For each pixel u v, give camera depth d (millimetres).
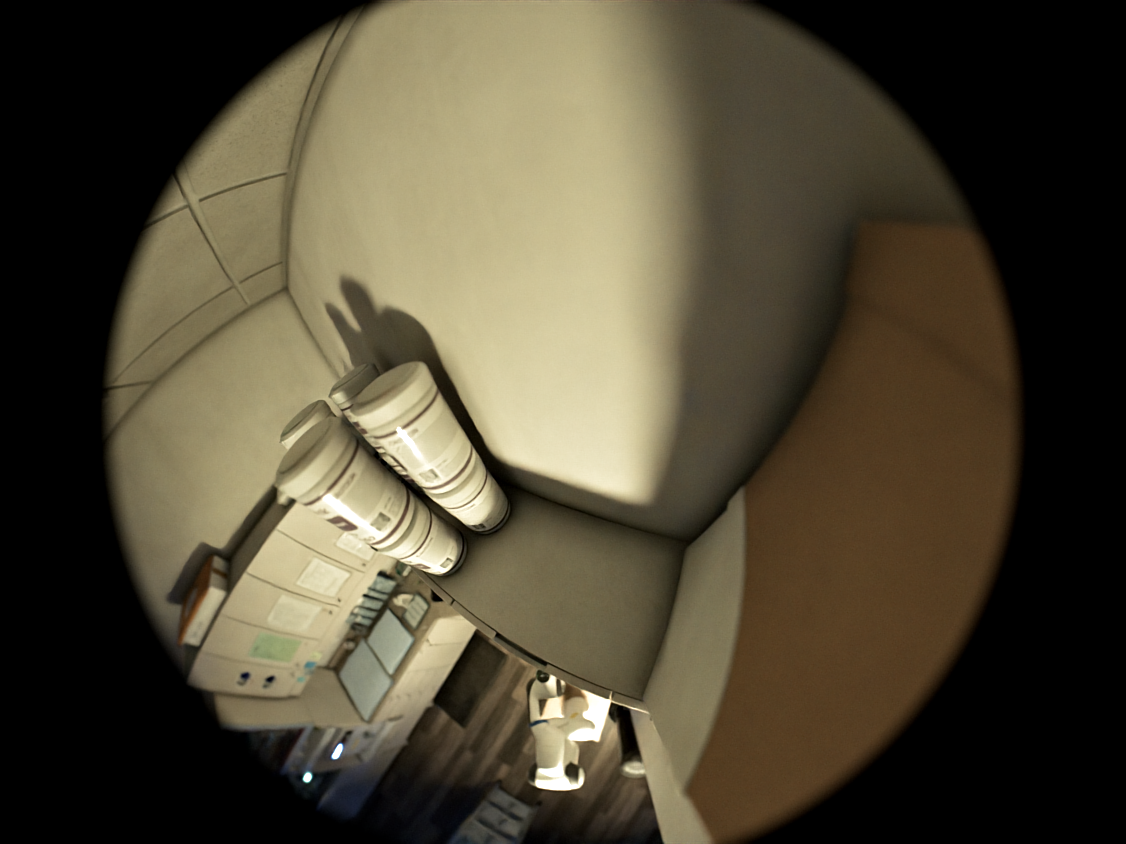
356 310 338
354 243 206
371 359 470
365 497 222
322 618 585
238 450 434
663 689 150
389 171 115
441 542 358
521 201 123
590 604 329
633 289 144
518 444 386
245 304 336
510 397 301
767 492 146
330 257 251
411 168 112
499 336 232
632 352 180
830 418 82
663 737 81
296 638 394
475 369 293
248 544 387
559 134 78
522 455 410
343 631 844
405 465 276
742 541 160
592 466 330
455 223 151
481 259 172
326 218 180
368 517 225
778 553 102
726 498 247
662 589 323
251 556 346
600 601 330
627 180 91
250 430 497
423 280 215
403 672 787
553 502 511
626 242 121
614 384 212
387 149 95
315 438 175
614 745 694
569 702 710
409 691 795
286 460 154
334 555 750
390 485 274
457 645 1354
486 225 145
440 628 1184
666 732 84
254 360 477
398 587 1306
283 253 310
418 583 1293
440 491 328
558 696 523
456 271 191
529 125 76
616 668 233
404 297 250
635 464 282
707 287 118
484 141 89
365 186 131
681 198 86
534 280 170
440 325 260
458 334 258
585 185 102
